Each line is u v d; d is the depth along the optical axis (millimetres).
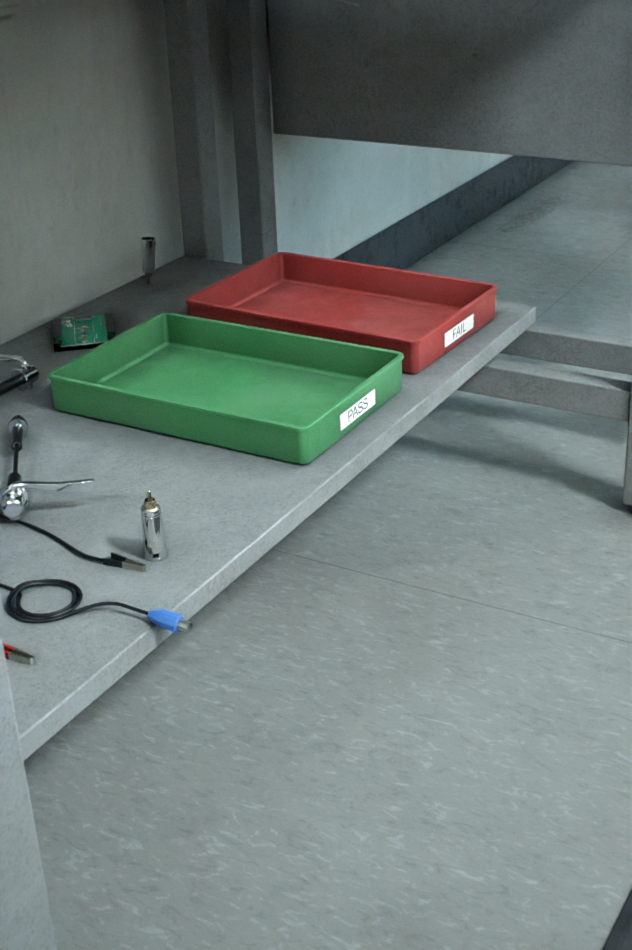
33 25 1509
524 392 1615
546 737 1228
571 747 1213
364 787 1175
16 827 607
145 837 1128
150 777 1199
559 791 1160
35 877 627
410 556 1536
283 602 1458
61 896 1069
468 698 1287
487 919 1028
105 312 1593
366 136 1780
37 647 950
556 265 2481
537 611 1421
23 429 1269
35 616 982
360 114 1771
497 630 1391
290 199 2084
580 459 1745
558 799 1150
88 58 1603
